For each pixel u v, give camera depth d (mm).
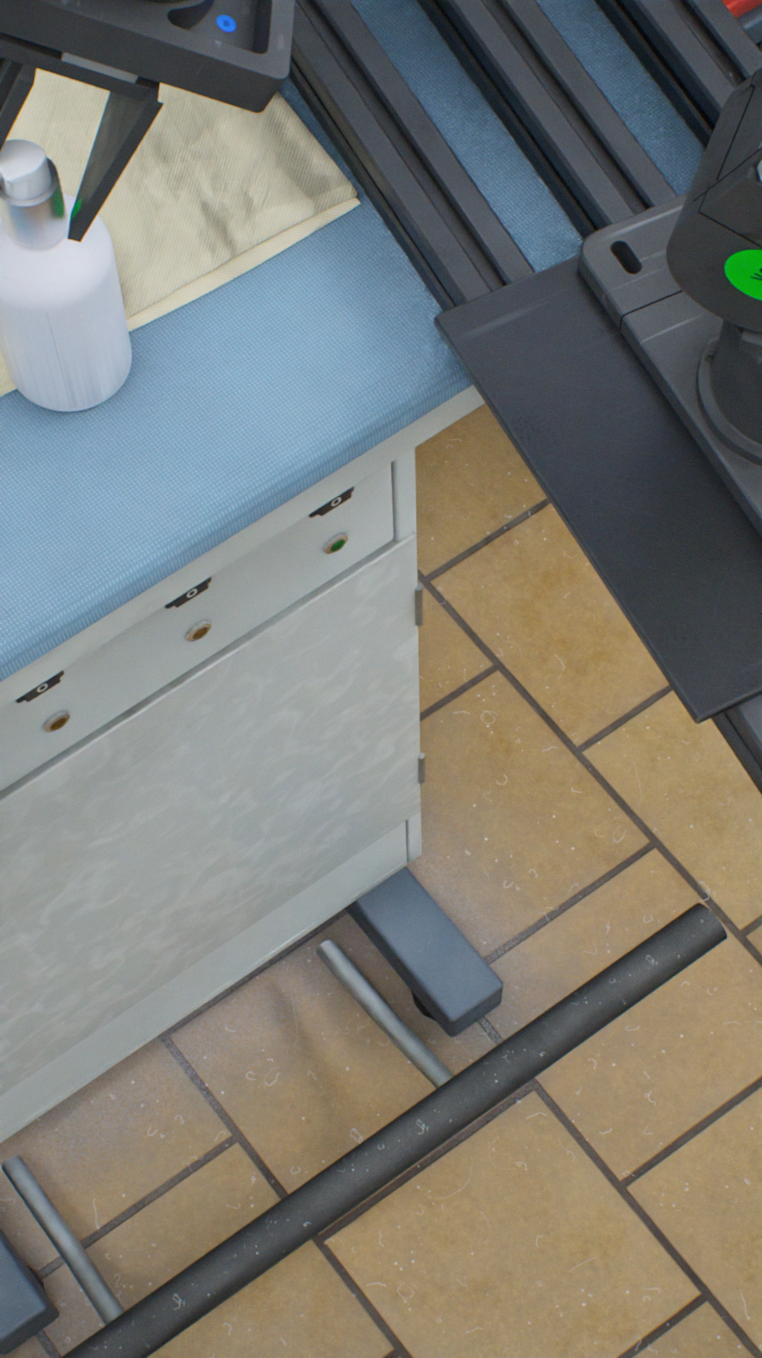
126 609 820
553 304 766
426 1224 1571
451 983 1552
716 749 1716
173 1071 1620
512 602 1772
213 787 1182
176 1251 1567
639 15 832
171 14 612
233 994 1643
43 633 768
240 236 821
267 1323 1545
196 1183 1586
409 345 803
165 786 1134
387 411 799
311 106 842
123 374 790
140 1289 1557
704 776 1707
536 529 1799
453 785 1708
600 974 1481
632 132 840
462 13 827
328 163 834
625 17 848
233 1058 1624
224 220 824
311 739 1219
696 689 705
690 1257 1558
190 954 1417
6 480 783
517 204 828
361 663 1169
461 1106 1440
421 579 1782
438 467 1824
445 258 782
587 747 1719
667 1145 1591
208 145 839
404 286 814
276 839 1330
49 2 591
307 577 1030
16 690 817
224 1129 1602
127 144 645
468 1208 1575
